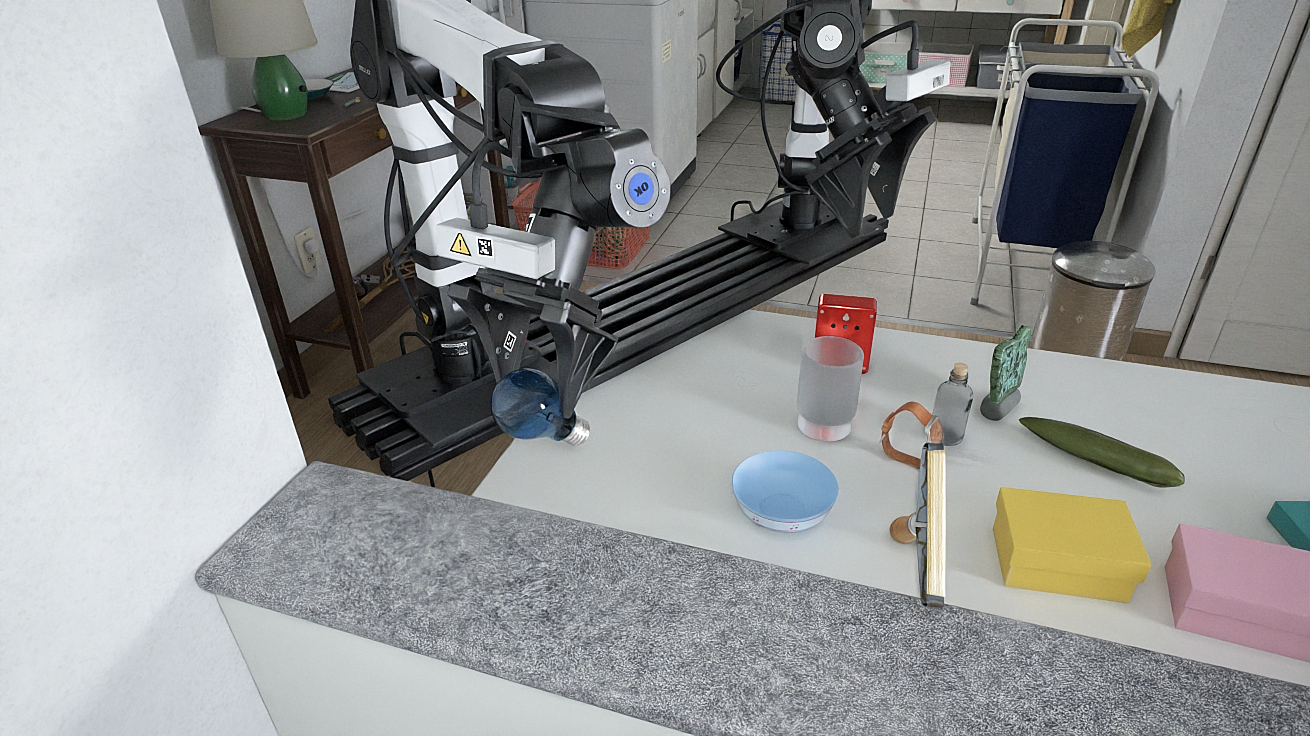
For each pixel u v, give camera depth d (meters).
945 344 1.146
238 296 0.740
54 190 0.568
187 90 1.922
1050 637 0.655
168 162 0.650
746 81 5.048
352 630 0.695
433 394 0.973
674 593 0.703
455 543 0.760
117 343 0.632
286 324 2.260
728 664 0.641
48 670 0.620
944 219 3.363
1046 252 2.818
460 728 0.748
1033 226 2.601
